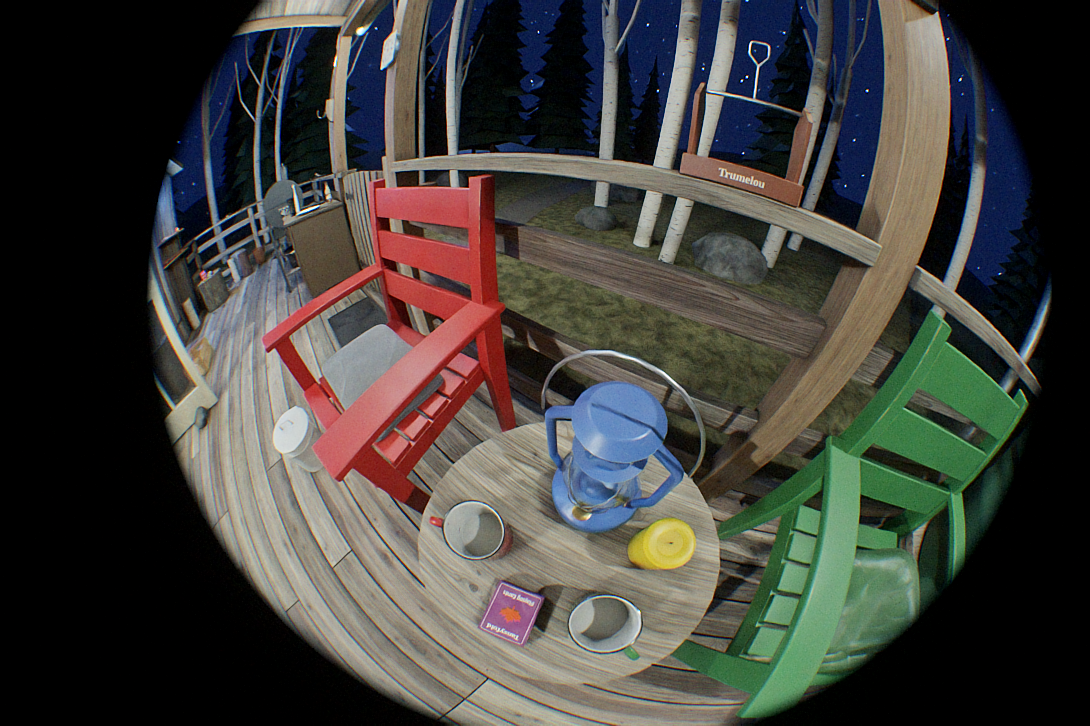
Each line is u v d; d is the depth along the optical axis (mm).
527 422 978
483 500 311
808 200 3631
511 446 407
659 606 188
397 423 470
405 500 377
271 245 1927
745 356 1471
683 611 177
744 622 189
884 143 206
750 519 490
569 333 1517
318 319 1201
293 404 654
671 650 119
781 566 263
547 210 3986
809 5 1227
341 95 915
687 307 493
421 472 689
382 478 322
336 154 1136
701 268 2594
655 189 373
